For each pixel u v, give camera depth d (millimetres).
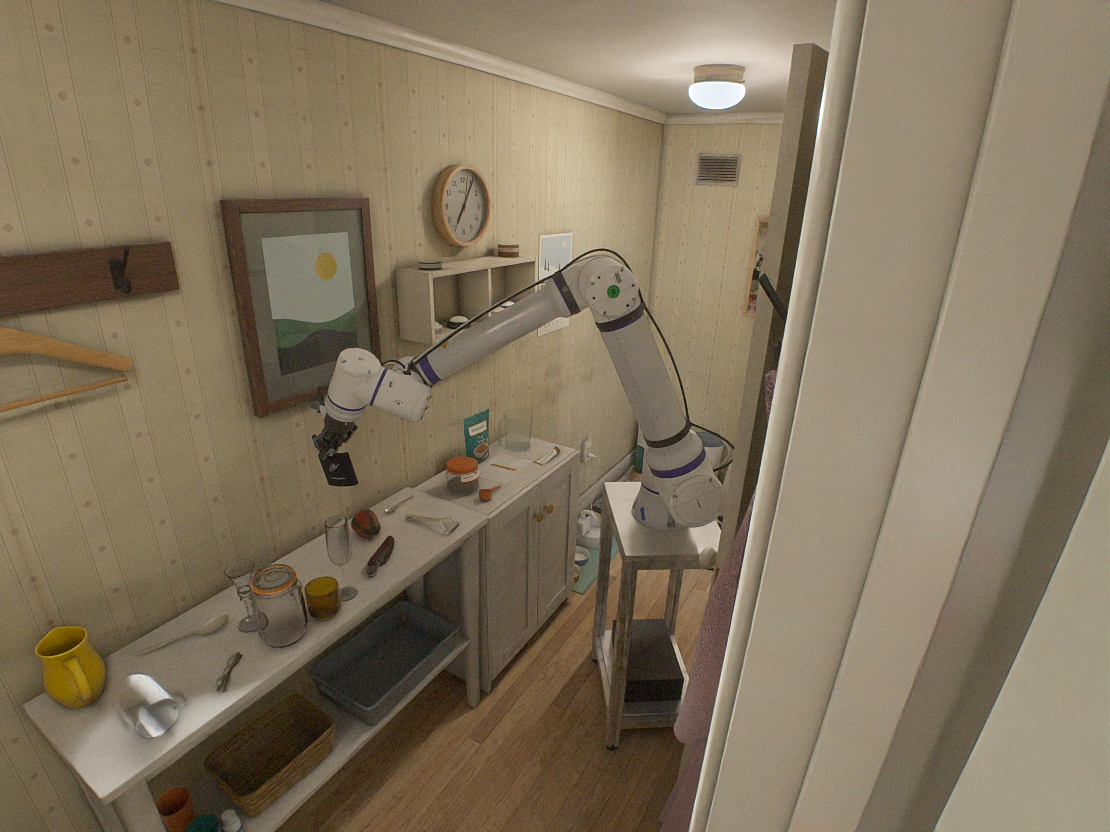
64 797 1213
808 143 1026
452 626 1922
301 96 1367
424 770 1859
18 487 1042
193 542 1376
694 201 3300
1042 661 215
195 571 1396
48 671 1052
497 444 2391
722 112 3046
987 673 267
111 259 1085
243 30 1213
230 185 1270
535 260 2160
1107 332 207
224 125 1228
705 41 1613
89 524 1164
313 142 1424
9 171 932
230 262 1304
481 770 1867
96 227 1065
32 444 1048
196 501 1362
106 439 1161
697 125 3162
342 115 1477
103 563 1203
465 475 1967
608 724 1917
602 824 1711
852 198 237
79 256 1037
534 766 1887
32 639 1108
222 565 1458
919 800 305
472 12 1410
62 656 1048
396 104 1618
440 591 2113
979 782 243
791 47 1626
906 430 254
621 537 1730
